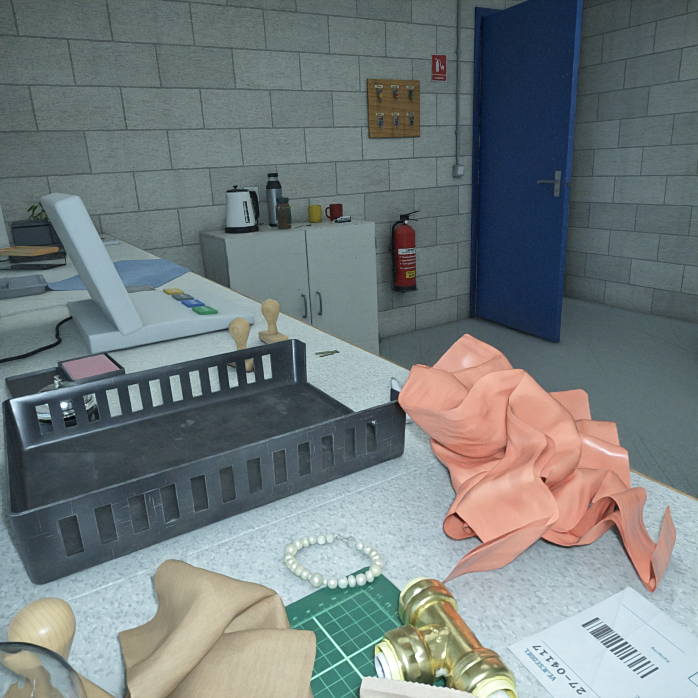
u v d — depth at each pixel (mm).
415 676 298
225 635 325
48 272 1809
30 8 2542
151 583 415
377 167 3662
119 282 933
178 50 2895
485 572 409
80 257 904
